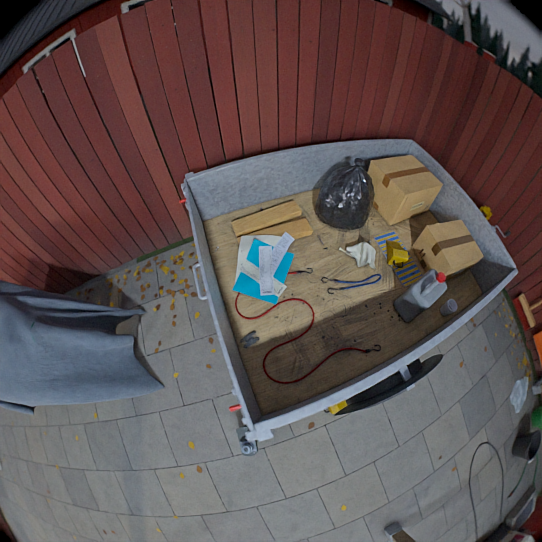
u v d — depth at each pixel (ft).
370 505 3.139
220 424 4.142
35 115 1.472
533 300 3.857
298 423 4.140
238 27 1.951
